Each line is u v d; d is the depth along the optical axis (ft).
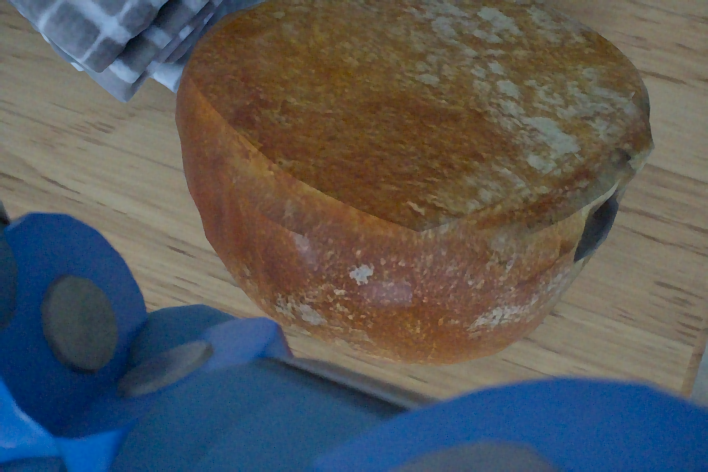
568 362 0.694
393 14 0.587
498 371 0.699
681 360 0.686
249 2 0.680
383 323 0.458
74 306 0.176
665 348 0.688
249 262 0.504
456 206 0.438
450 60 0.543
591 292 0.700
